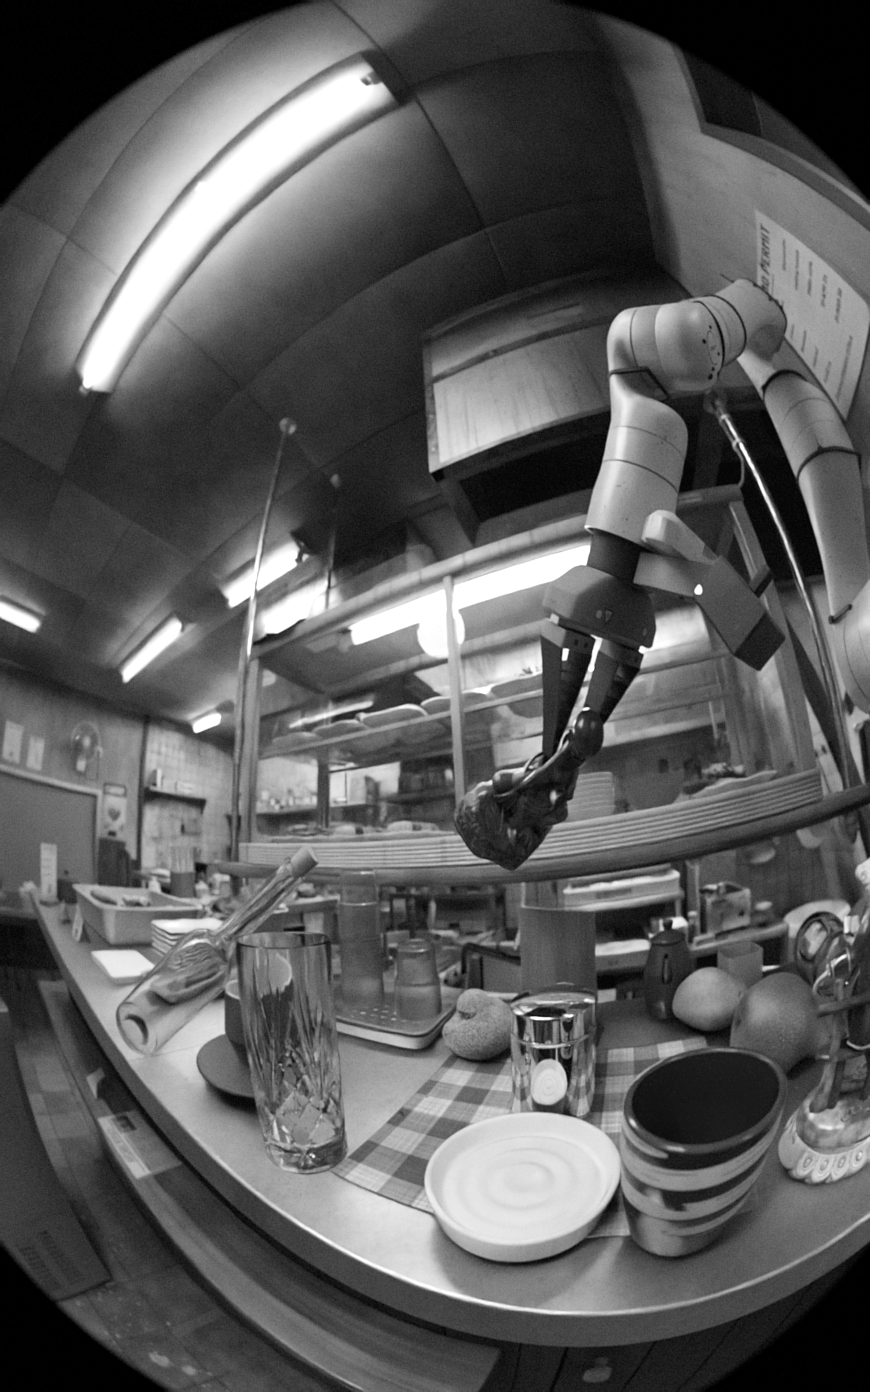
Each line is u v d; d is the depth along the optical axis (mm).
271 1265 216
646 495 239
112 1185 472
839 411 243
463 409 750
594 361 621
